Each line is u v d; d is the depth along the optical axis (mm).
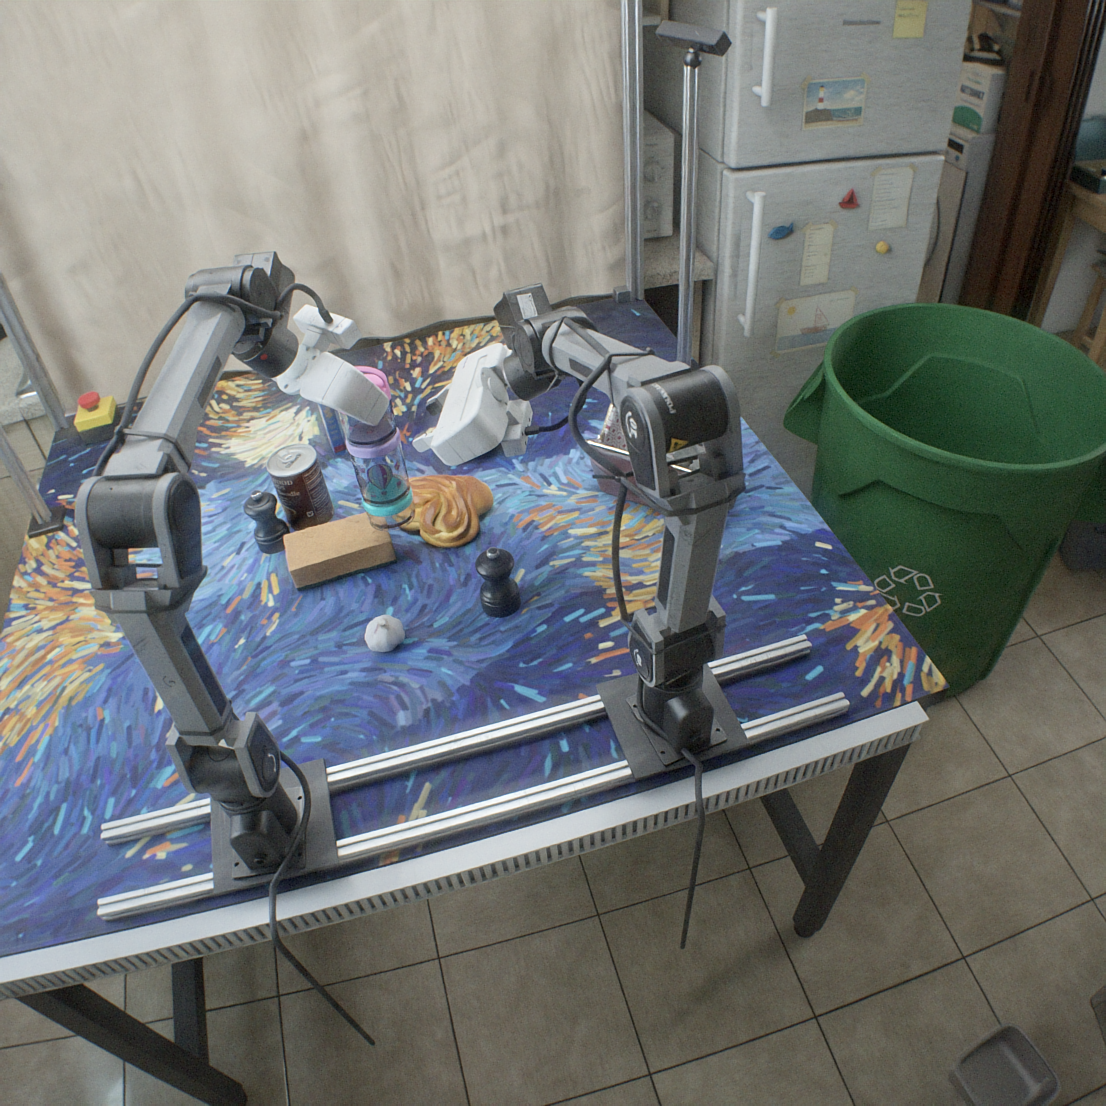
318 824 874
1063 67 2198
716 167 1721
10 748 984
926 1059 1397
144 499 610
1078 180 2491
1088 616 2139
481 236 1585
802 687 1007
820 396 1760
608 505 1265
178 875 859
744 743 924
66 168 1250
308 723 1003
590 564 1177
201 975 1396
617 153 1548
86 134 1231
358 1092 1411
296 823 870
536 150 1497
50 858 872
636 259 1673
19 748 984
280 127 1324
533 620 1107
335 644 1093
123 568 641
